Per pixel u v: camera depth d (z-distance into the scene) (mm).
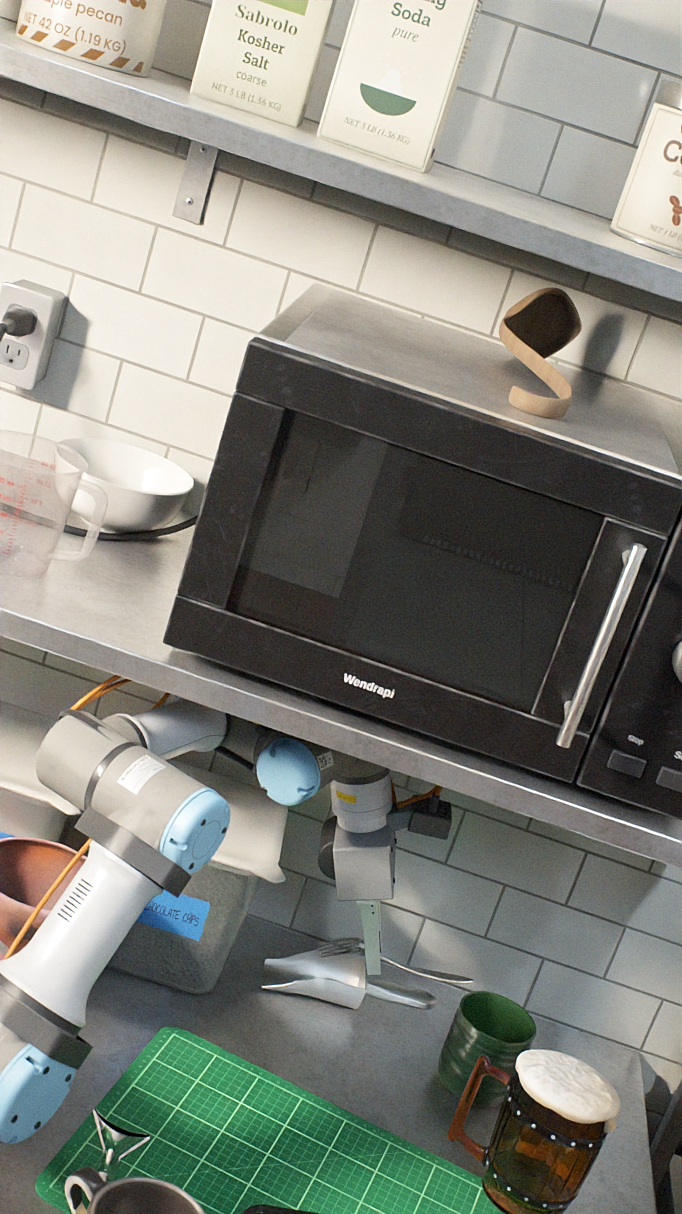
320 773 1472
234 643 1326
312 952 1785
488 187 1485
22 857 1588
